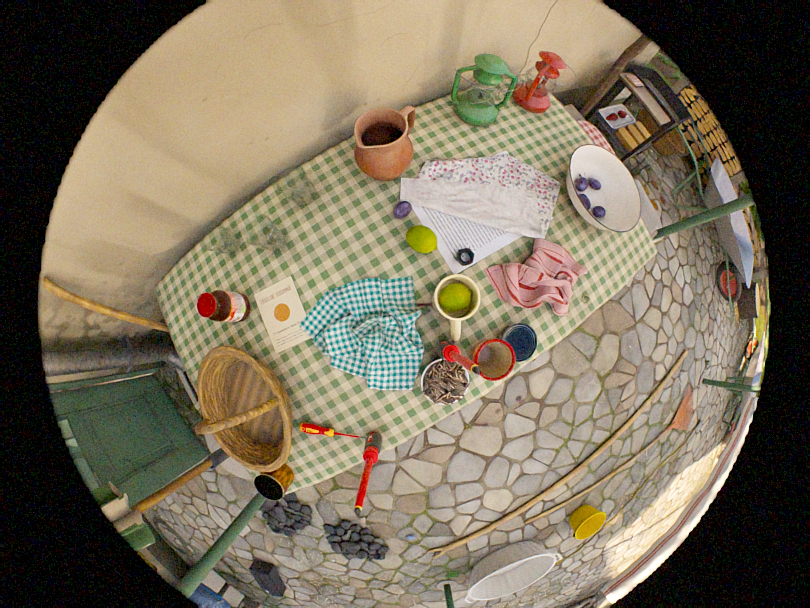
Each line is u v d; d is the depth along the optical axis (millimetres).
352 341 710
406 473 1446
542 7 399
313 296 718
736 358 1462
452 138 732
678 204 1500
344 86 571
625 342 1465
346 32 394
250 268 720
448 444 1452
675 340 1465
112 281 564
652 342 1465
